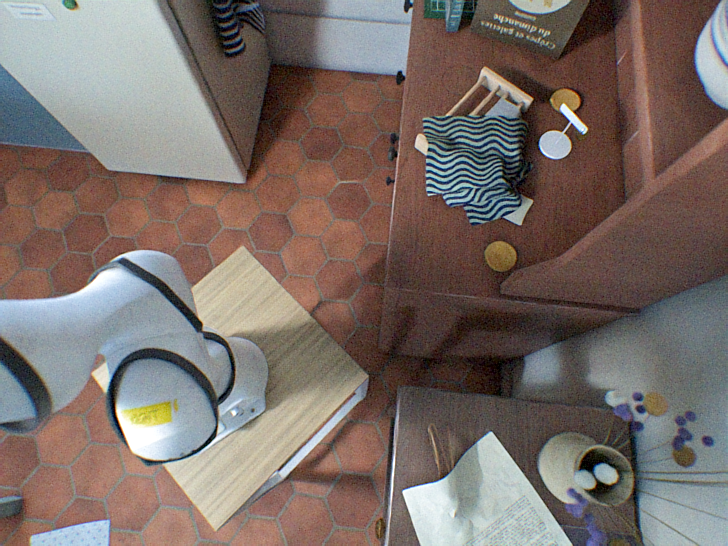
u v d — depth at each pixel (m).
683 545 0.668
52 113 1.478
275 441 0.857
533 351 1.296
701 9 0.527
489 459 0.790
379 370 1.622
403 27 1.758
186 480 0.838
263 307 0.934
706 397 0.651
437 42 0.982
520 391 1.429
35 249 1.759
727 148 0.371
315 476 1.519
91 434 1.560
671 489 0.704
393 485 0.779
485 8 0.927
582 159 0.897
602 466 0.468
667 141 0.475
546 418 0.810
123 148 1.637
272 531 1.472
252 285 0.947
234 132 1.607
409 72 0.959
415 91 0.945
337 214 1.802
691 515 0.658
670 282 0.669
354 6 1.708
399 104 1.954
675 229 0.512
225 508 0.824
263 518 1.483
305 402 0.878
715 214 0.472
